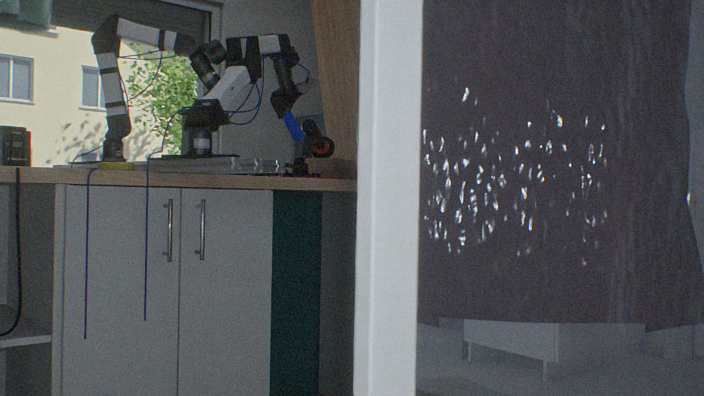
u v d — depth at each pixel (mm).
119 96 1951
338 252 2646
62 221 1543
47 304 1573
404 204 392
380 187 379
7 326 1623
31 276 1706
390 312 386
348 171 2147
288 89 2108
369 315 377
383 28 379
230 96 1753
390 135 384
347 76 2563
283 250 2615
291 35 4716
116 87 1950
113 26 1926
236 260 1832
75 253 1545
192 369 1747
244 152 4470
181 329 1725
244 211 1847
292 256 2644
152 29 1971
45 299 1589
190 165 1550
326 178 2014
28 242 1739
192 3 4256
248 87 4485
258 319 1882
